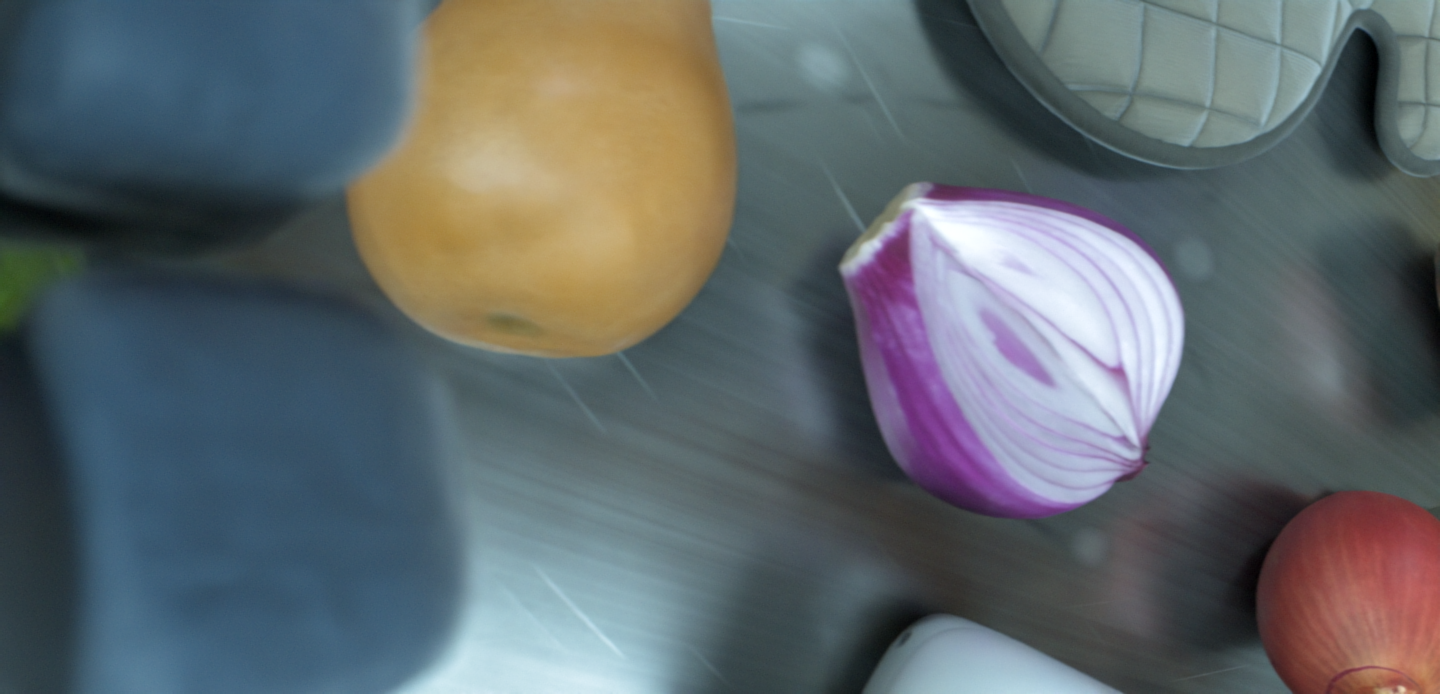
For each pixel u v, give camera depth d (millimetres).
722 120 123
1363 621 251
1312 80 246
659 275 120
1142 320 190
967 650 141
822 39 171
